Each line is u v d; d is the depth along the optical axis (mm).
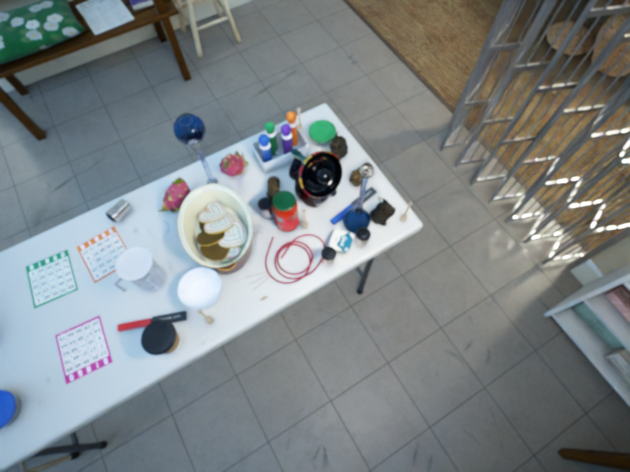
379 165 2235
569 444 1641
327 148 1372
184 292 1115
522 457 1620
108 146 2287
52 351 1078
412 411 1693
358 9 2806
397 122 2369
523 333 1835
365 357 1787
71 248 1208
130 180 2188
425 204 2128
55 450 1318
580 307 1768
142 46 2640
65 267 1182
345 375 1754
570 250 1837
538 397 1718
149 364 1064
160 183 1309
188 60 2585
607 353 1732
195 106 2418
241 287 1157
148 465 1604
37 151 2270
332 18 2764
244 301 1139
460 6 2823
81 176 2198
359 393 1723
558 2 2845
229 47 2638
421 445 1638
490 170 2223
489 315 1871
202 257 1188
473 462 1612
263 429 1661
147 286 1100
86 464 1605
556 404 1706
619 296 1554
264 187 1304
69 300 1139
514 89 2485
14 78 2334
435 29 2719
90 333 1099
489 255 2002
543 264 1948
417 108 2416
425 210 2112
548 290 1924
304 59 2592
